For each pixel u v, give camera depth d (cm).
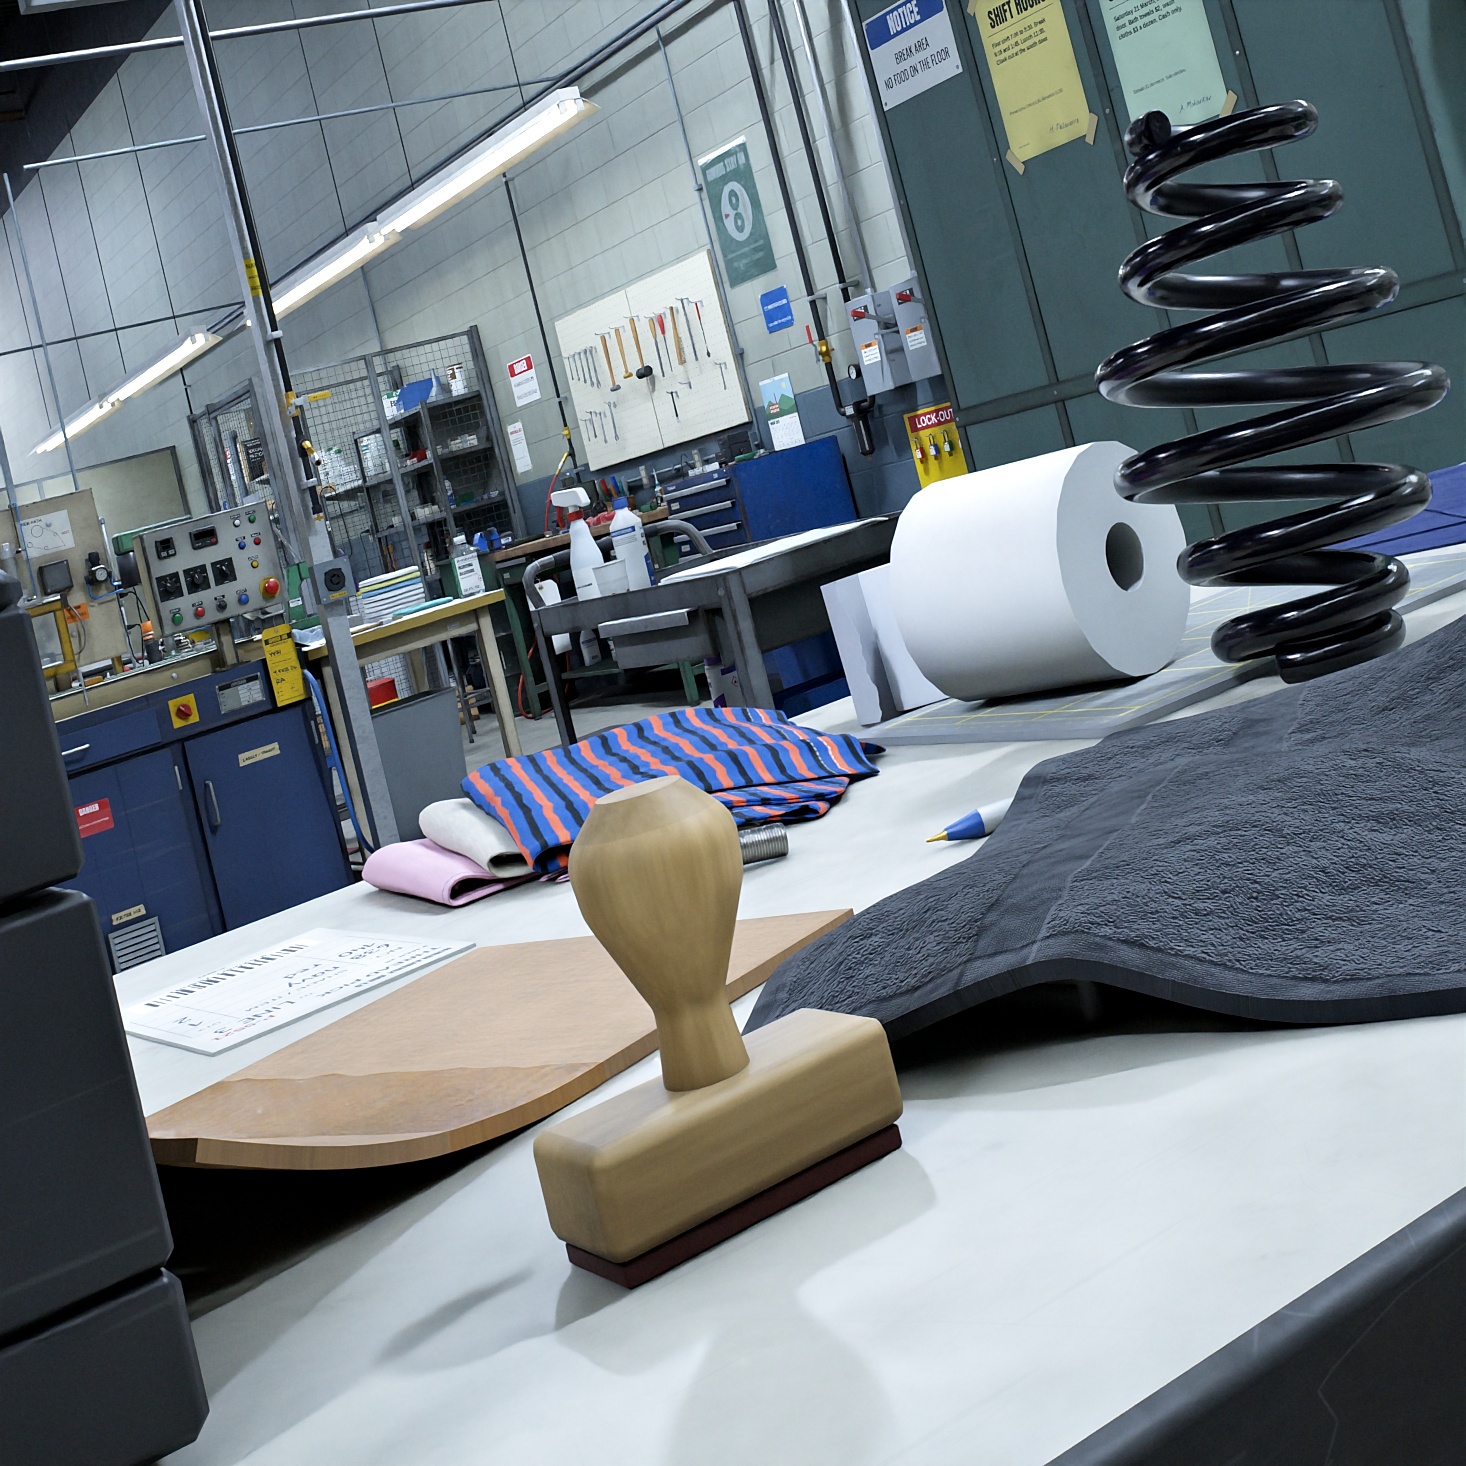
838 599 88.3
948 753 76.6
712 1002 36.6
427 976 61.9
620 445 1170.4
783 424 1025.9
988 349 375.2
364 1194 43.9
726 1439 28.2
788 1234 34.8
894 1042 43.6
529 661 1213.7
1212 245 69.5
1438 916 39.4
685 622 371.7
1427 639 61.4
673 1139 35.0
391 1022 57.2
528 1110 45.1
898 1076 41.4
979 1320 29.5
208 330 1757.7
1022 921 41.2
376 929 74.9
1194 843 43.0
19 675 32.5
